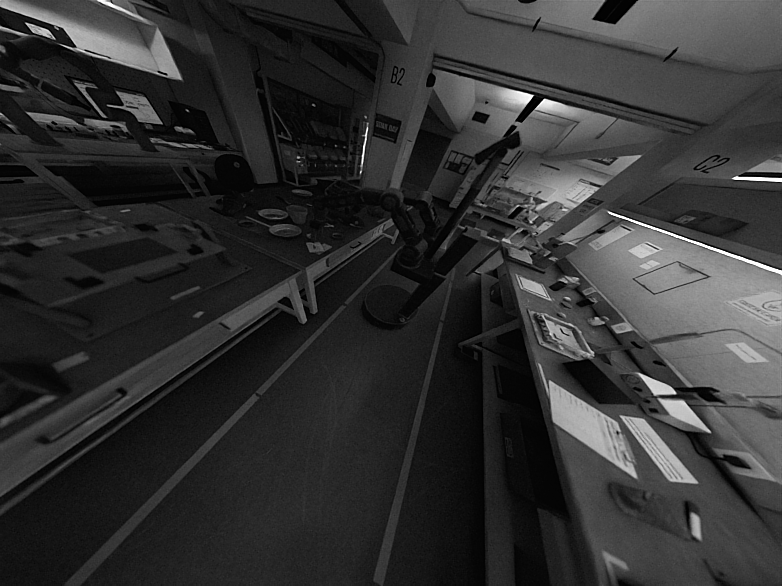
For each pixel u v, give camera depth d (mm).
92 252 702
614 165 4609
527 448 1037
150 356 501
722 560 475
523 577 689
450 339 1762
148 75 1927
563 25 1240
